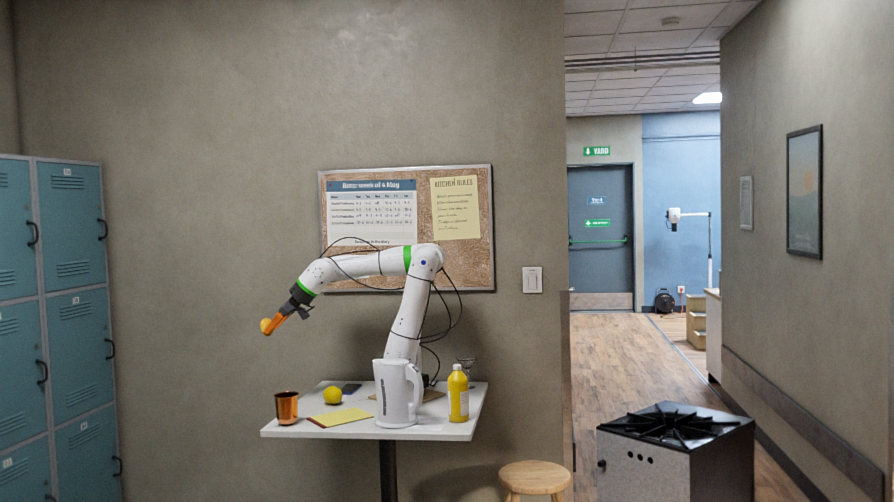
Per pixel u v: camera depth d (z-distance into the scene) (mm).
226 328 3291
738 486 3032
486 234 3056
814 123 3322
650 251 9301
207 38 3208
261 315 3260
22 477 2761
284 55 3159
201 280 3293
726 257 5010
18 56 3355
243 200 3235
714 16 4420
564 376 3068
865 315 2831
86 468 3141
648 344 7323
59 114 3344
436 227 3086
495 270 3083
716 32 4850
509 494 2867
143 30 3252
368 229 3133
